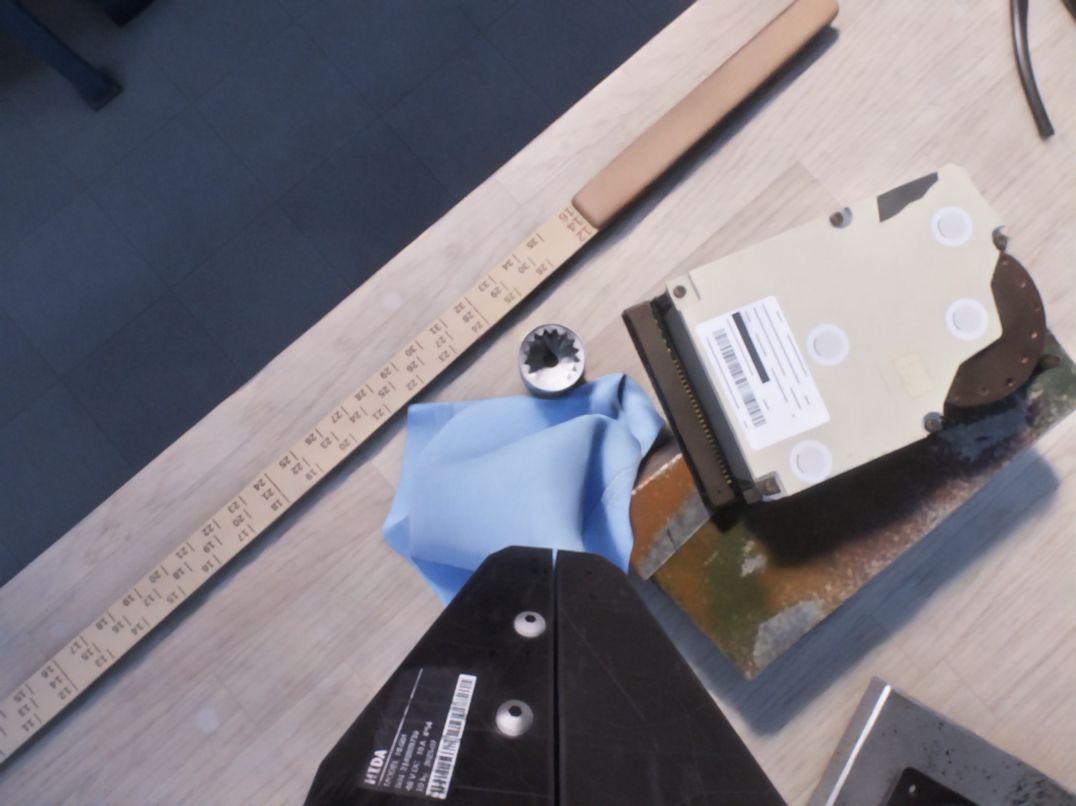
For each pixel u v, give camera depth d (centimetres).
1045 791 31.1
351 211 130.1
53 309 128.4
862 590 33.5
